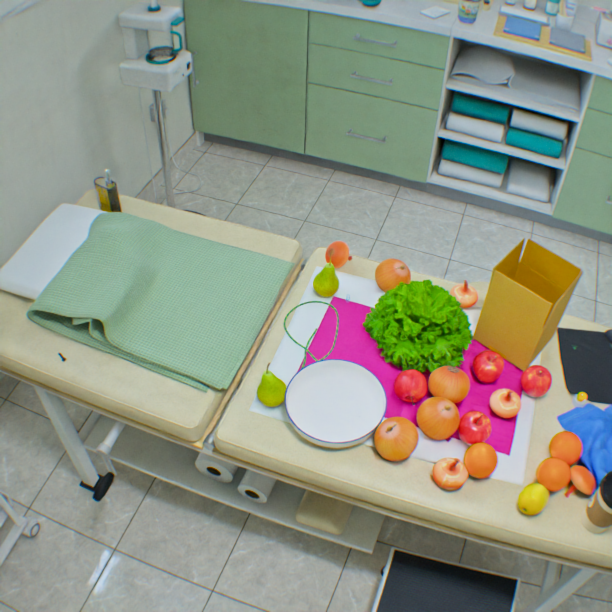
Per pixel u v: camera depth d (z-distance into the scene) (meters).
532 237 2.921
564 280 1.485
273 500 1.764
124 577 1.829
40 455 2.104
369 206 3.035
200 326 1.581
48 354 1.539
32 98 2.048
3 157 2.005
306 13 2.596
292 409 1.431
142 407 1.450
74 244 1.704
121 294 1.549
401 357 1.521
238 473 1.820
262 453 1.381
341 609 1.784
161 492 2.035
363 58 2.661
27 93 2.014
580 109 2.539
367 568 1.875
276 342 1.583
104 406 1.491
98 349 1.550
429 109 2.722
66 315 1.543
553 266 1.488
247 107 3.053
